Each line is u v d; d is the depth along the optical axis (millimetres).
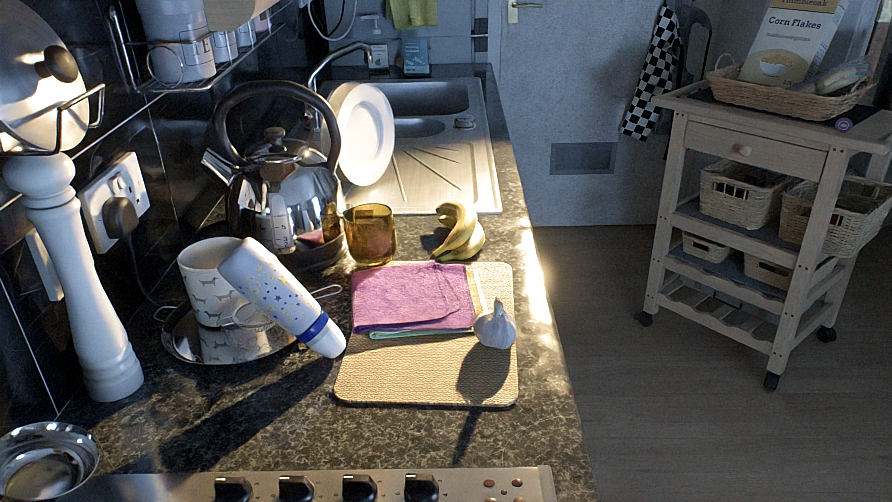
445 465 674
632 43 2688
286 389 783
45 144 590
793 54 1919
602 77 2757
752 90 1852
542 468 661
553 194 3026
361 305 899
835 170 1727
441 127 1671
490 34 2657
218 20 477
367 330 859
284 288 775
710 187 2086
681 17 2610
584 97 2799
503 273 999
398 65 2125
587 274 2733
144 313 934
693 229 2119
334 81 2041
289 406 757
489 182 1316
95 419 748
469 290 944
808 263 1865
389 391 769
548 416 732
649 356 2250
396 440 706
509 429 716
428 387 774
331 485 649
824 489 1752
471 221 1045
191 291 866
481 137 1555
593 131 2874
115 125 887
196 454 697
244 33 1163
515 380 781
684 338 2334
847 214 1802
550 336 862
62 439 650
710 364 2206
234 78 1370
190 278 851
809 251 1851
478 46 2213
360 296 920
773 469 1812
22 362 693
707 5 2600
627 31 2664
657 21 2622
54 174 643
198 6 931
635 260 2825
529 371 801
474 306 912
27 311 702
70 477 639
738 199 2026
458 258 1033
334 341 810
